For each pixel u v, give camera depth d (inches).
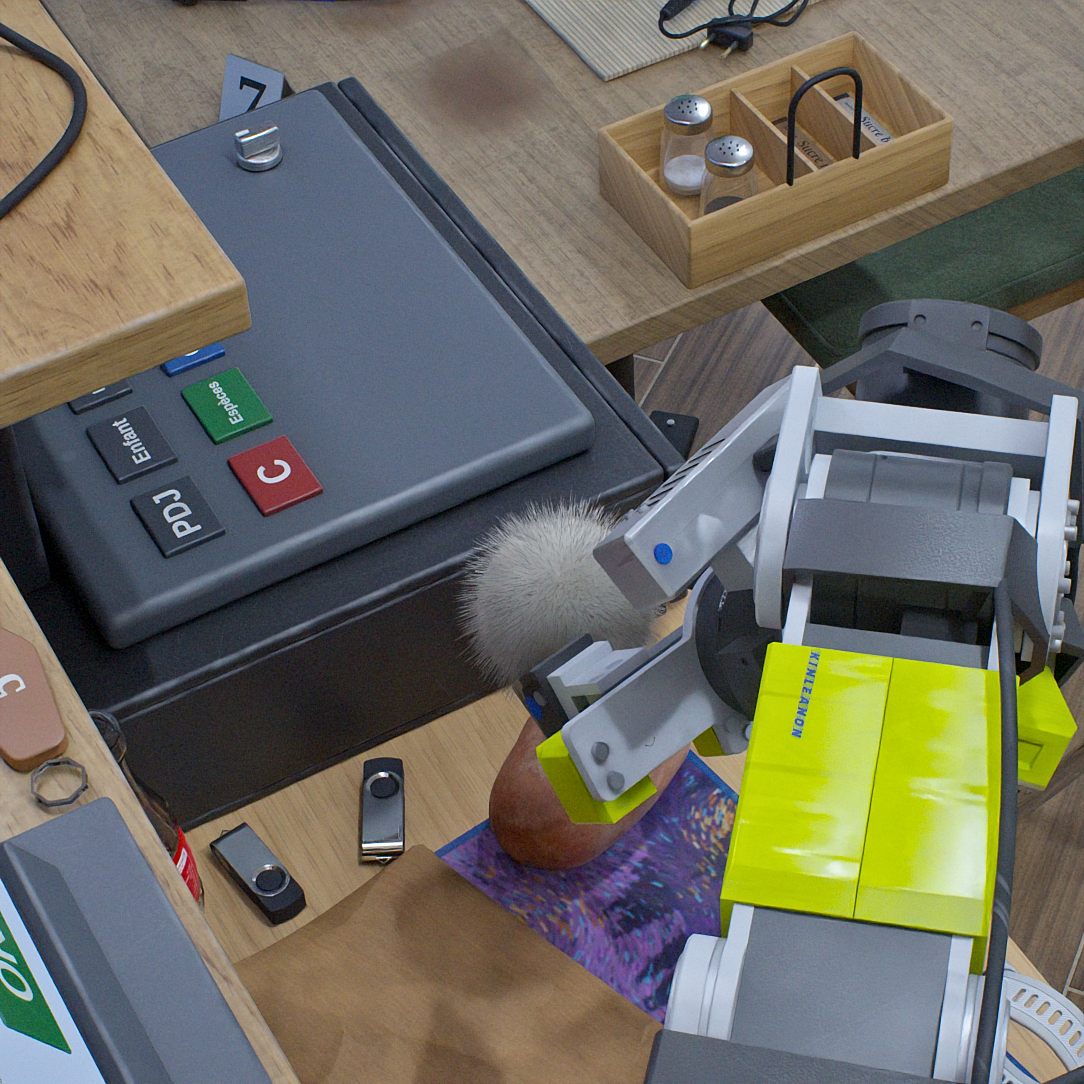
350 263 46.95
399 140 50.72
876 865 25.30
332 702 43.70
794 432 28.30
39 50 39.57
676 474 32.46
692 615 33.45
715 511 31.83
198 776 43.19
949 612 27.27
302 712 43.47
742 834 25.62
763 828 25.64
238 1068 27.95
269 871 42.90
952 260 85.65
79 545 42.51
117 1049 27.12
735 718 33.57
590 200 70.41
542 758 33.16
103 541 42.54
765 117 71.67
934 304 30.66
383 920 41.73
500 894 42.66
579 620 36.21
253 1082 27.82
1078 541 29.96
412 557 43.06
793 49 74.53
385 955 41.14
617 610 36.35
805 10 75.78
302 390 44.75
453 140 72.46
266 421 44.16
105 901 29.53
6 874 28.78
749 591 32.63
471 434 43.82
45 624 42.44
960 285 84.85
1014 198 87.51
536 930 42.14
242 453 43.60
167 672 41.61
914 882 25.16
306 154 49.17
